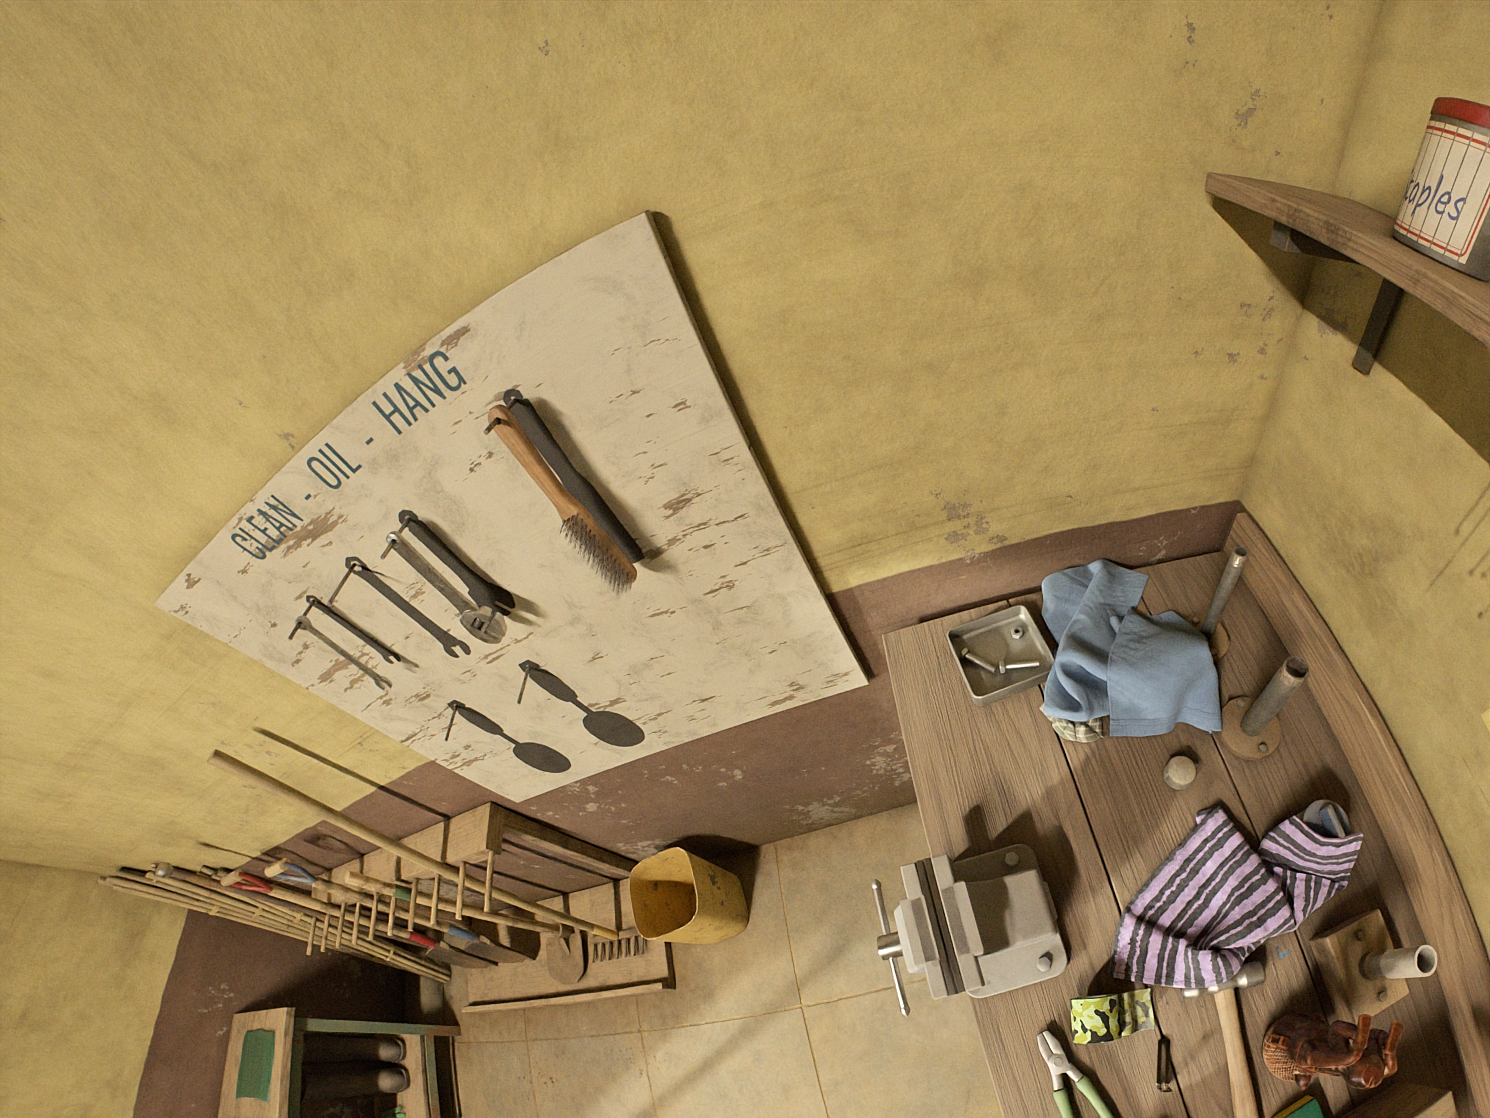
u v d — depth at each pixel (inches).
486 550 16.53
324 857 28.74
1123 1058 21.40
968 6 6.75
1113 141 11.51
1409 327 13.94
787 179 10.58
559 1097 46.10
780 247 12.68
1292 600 28.13
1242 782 26.79
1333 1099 19.38
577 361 12.39
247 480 7.31
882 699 40.88
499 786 31.47
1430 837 21.19
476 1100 44.02
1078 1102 20.64
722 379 16.35
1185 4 6.87
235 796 16.92
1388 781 23.69
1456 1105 17.95
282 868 20.39
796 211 11.70
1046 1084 21.10
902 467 23.22
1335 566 24.64
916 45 7.61
